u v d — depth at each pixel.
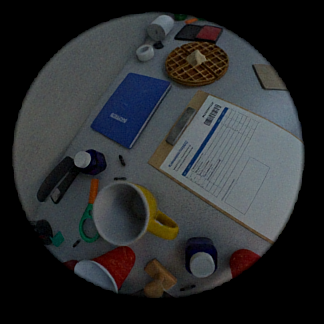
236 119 0.266
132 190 0.250
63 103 0.304
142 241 0.249
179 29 0.403
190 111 0.285
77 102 0.337
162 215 0.217
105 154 0.326
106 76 0.378
